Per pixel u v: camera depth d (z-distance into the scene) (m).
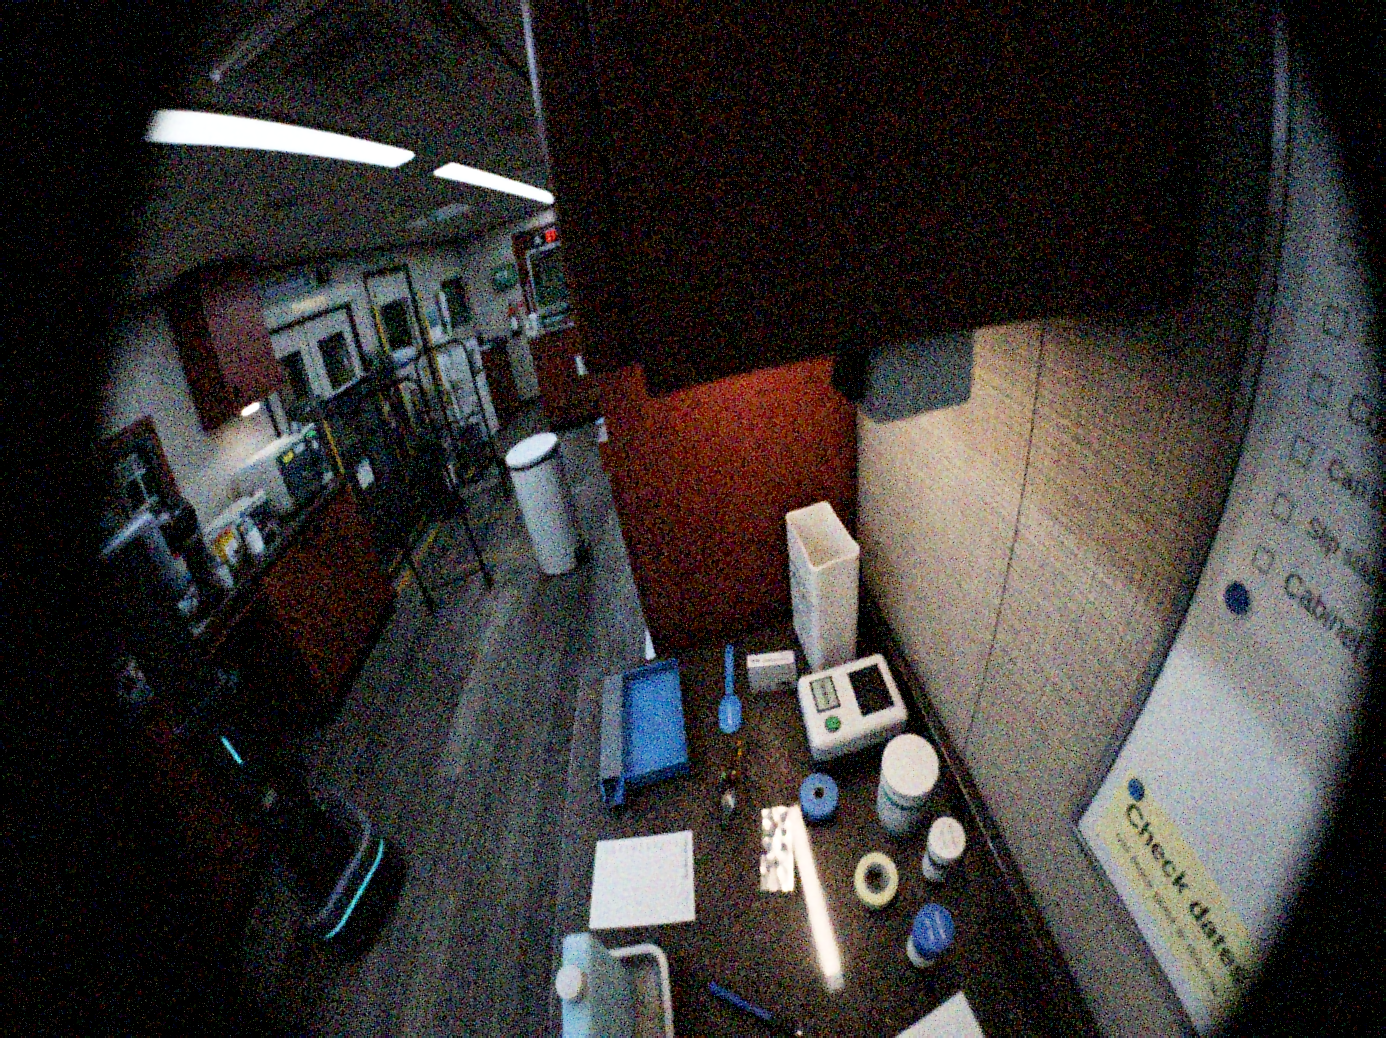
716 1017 0.351
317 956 0.836
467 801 1.444
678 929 0.432
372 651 2.182
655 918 0.442
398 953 0.936
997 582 0.391
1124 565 0.235
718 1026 0.343
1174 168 0.133
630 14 0.090
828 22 0.099
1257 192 0.110
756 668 0.685
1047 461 0.304
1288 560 0.114
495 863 1.250
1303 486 0.105
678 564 0.743
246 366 1.528
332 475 2.076
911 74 0.107
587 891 0.471
